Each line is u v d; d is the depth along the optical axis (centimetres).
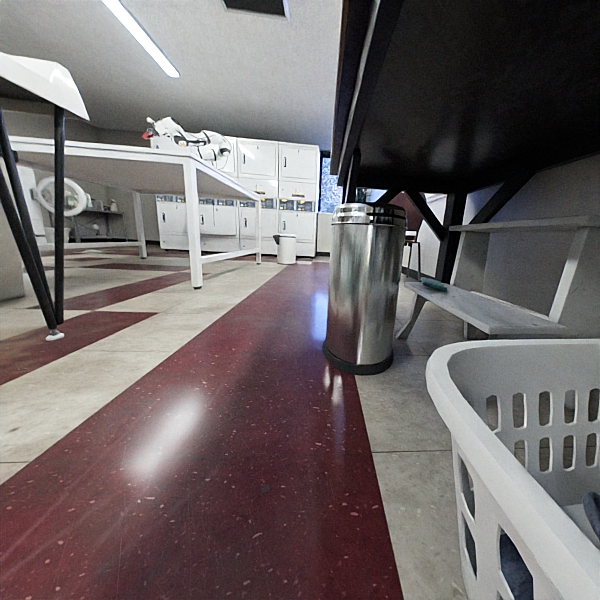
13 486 28.3
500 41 40.1
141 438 35.8
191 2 161.7
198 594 20.8
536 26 37.0
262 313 95.1
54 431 36.1
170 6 165.5
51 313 62.0
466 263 75.2
